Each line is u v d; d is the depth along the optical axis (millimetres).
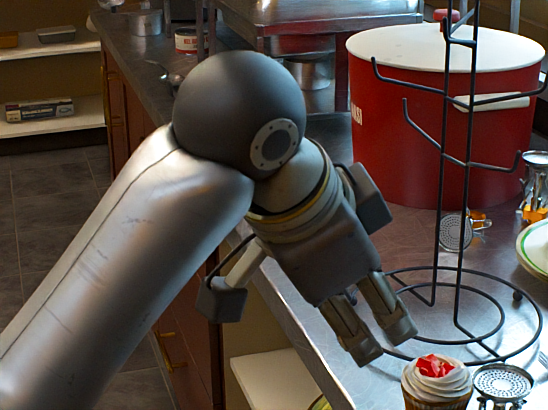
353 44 1271
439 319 970
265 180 508
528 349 908
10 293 2835
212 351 1630
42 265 3018
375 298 603
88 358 483
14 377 480
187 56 2090
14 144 4037
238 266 573
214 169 473
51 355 479
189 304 1772
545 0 1555
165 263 479
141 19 2291
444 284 1013
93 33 4210
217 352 1634
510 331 942
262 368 1588
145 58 2082
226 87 467
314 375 932
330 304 591
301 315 984
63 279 484
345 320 606
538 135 1443
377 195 566
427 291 1029
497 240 1150
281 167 496
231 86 466
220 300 563
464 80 1156
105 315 479
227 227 491
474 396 836
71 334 478
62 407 486
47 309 483
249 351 1629
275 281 1058
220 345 1629
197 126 472
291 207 525
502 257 1105
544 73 1426
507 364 717
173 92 1750
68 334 478
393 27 1329
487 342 924
